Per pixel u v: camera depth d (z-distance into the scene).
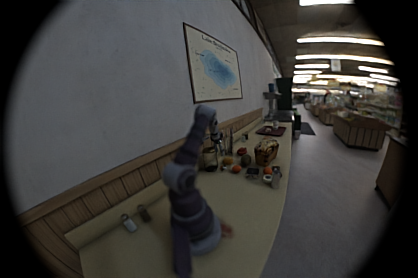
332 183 1.347
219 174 0.719
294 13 1.676
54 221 0.199
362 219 0.609
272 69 3.429
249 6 1.589
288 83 3.287
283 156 0.787
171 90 0.599
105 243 0.300
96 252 0.253
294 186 1.589
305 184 1.551
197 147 0.292
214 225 0.350
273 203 0.436
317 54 3.897
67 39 0.185
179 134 0.677
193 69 0.693
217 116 0.960
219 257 0.276
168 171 0.266
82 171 0.314
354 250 0.411
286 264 0.656
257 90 1.855
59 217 0.218
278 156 0.802
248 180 0.619
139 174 0.501
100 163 0.370
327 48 2.987
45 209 0.176
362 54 2.125
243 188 0.567
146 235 0.362
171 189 0.282
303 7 1.354
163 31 0.485
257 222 0.372
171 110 0.616
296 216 1.107
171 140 0.638
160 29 0.469
